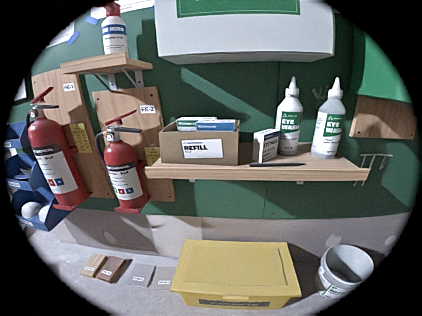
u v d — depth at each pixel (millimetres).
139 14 471
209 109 589
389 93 329
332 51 350
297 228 815
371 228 786
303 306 699
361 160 619
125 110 598
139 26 488
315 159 469
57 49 526
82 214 915
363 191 679
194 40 368
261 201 742
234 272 696
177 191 757
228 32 355
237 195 739
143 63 481
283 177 400
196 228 868
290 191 707
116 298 759
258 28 346
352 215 740
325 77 510
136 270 917
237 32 353
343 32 442
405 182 642
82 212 907
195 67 533
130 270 930
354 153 610
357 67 430
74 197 675
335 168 413
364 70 403
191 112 599
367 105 513
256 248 809
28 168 754
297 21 330
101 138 674
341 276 819
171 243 942
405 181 639
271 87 540
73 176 661
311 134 595
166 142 450
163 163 475
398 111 505
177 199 778
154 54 524
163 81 560
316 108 555
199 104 584
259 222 815
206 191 744
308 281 830
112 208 846
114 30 423
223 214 794
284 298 629
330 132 429
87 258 987
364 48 382
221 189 732
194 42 370
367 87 402
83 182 725
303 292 774
